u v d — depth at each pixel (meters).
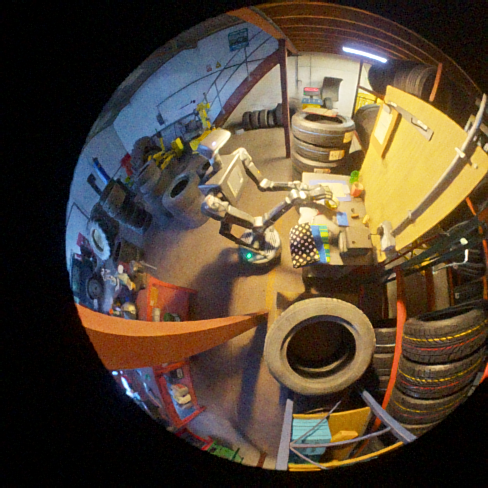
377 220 0.830
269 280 1.690
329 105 2.510
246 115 3.006
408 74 0.275
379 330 0.889
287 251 1.853
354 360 0.541
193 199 1.624
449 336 0.243
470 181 0.169
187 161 3.037
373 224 0.887
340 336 0.908
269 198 2.239
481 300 0.248
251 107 3.235
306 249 0.827
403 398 0.235
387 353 0.758
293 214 2.098
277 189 1.044
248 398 0.937
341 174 1.377
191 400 0.596
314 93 2.510
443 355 0.217
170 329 0.251
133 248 1.481
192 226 1.940
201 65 1.273
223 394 0.911
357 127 1.346
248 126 3.290
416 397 0.178
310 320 0.657
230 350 1.273
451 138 0.192
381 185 0.762
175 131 3.188
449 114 0.339
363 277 1.686
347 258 0.860
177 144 2.795
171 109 2.353
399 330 0.670
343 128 0.872
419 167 0.405
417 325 0.447
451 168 0.226
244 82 1.931
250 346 1.321
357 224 0.965
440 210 0.321
